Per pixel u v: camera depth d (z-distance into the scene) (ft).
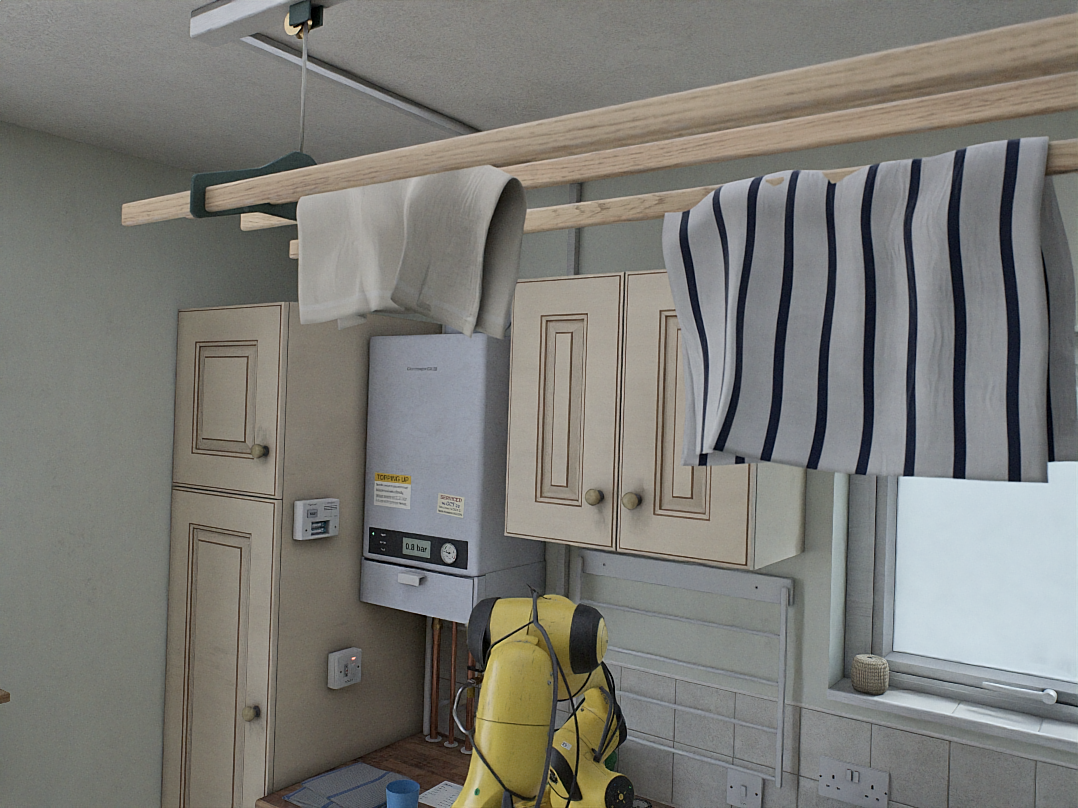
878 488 6.478
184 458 7.661
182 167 7.763
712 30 4.643
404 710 8.175
